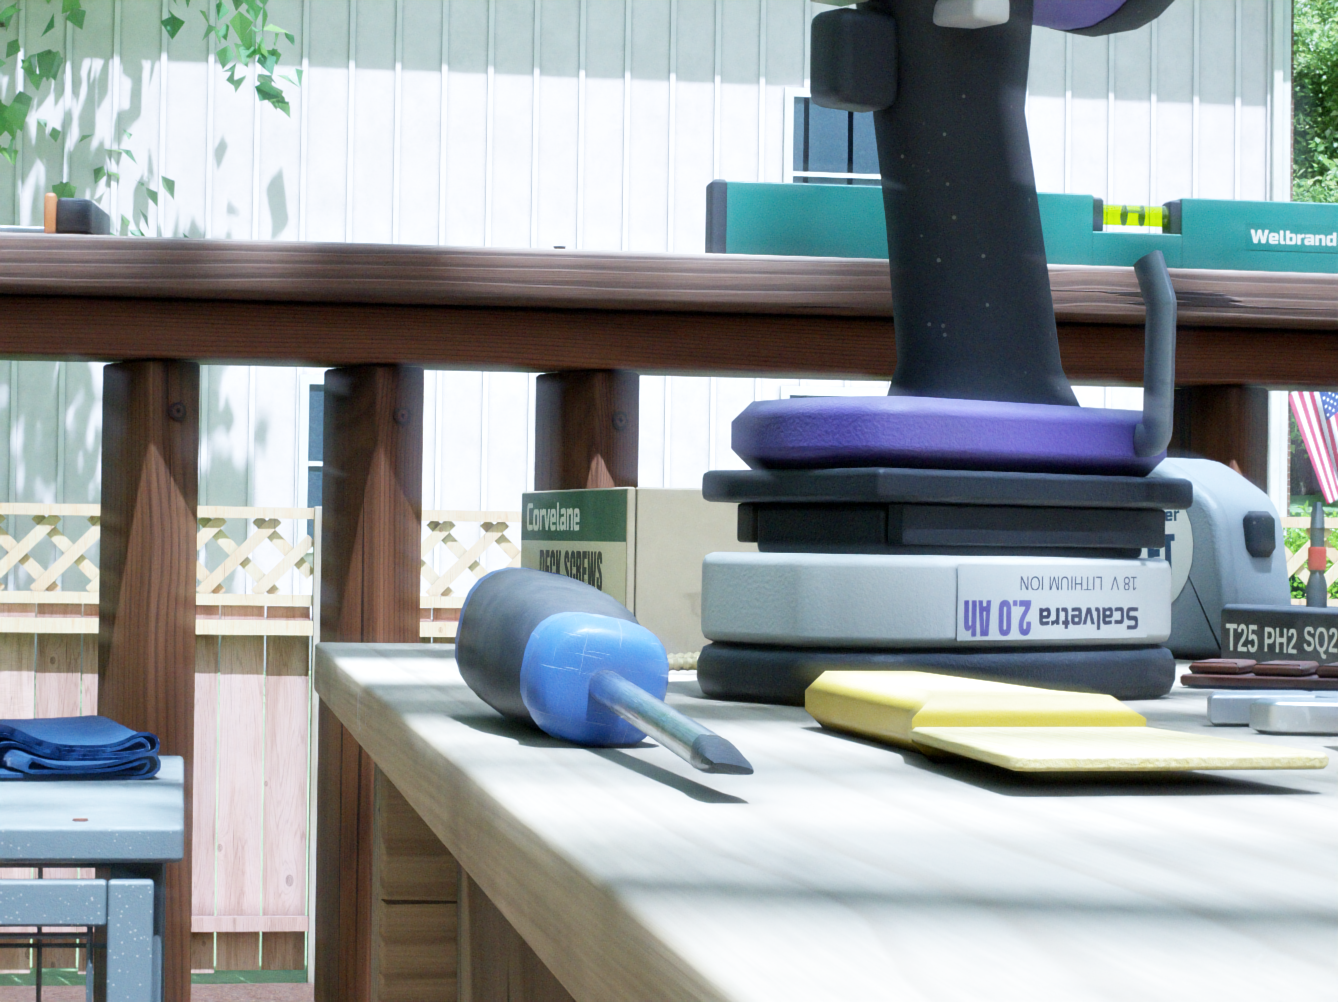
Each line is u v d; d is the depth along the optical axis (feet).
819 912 0.995
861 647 2.230
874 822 1.319
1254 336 6.619
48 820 4.623
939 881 1.091
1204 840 1.257
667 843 1.215
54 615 29.844
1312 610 2.896
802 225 6.563
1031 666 2.309
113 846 4.555
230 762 30.116
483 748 1.747
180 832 4.574
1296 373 6.634
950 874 1.115
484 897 2.648
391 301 6.254
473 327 6.329
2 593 29.726
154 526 6.235
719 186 6.530
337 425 6.438
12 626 29.648
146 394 6.245
